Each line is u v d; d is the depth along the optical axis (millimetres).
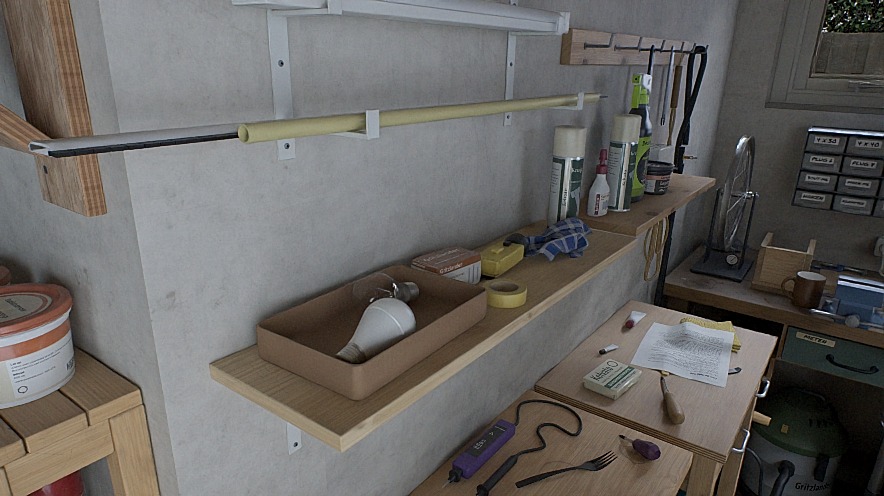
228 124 523
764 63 2149
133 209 509
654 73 1548
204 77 536
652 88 1561
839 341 1706
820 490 2036
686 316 1697
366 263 773
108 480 743
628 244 1030
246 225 607
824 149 1980
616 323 1642
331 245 714
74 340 685
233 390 586
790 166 2183
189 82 525
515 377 1241
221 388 626
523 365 1261
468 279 815
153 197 521
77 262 617
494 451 1081
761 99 2184
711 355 1472
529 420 1194
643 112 1236
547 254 921
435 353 635
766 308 1783
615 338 1554
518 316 731
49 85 504
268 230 632
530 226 1123
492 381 1155
